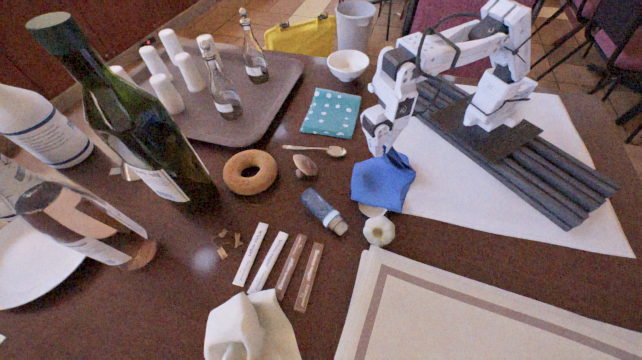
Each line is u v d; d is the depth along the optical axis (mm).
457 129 502
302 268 390
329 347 330
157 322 352
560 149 474
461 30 325
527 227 418
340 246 409
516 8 293
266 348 325
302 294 362
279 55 760
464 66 894
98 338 343
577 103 597
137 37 2124
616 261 383
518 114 503
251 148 540
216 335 295
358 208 437
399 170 461
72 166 524
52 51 229
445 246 404
